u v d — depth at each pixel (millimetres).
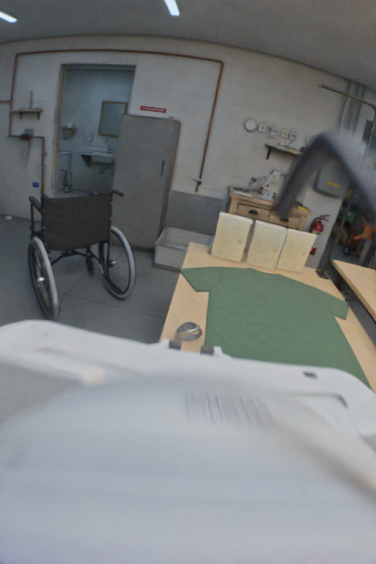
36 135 2808
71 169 4885
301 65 2254
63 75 2532
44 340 116
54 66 2413
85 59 2379
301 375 131
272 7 1313
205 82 2449
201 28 1916
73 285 2225
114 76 4035
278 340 806
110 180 4940
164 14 1700
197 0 1405
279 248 1235
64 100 4260
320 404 103
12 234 2851
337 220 5662
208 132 2667
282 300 1033
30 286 2070
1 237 2730
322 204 2916
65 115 4396
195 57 2304
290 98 2435
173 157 2754
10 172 3043
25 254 2511
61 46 2300
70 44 2291
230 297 985
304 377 128
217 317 861
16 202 3236
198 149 2786
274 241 1225
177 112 2619
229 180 2911
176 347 179
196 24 1842
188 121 2656
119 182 2686
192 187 2986
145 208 2793
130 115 2365
